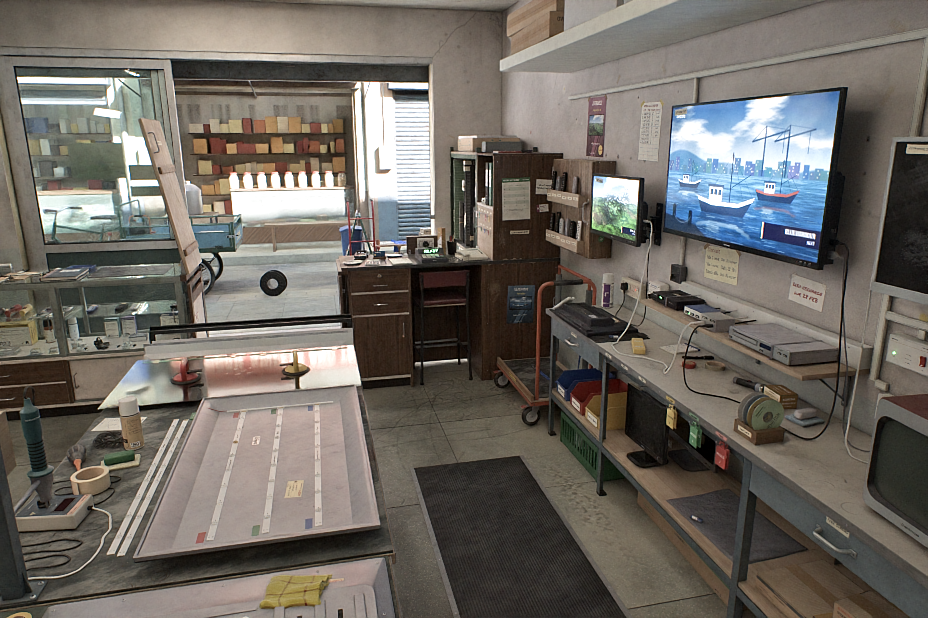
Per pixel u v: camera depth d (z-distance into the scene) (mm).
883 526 1595
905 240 1753
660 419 2786
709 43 2801
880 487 1629
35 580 1443
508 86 5674
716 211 2577
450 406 4328
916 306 1901
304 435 2108
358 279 4397
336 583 1372
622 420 3281
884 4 1944
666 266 3263
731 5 2226
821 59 2195
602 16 2703
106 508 1729
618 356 2878
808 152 2077
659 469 2878
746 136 2370
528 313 4746
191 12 5161
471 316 4993
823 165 2020
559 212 4214
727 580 2195
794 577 2077
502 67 4143
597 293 4103
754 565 2221
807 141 2079
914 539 1542
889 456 1591
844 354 2111
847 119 2104
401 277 4462
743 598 2113
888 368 2009
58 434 3939
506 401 4407
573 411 3507
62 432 3967
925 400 1569
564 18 3165
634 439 3010
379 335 4529
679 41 3009
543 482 3351
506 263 4608
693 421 2289
